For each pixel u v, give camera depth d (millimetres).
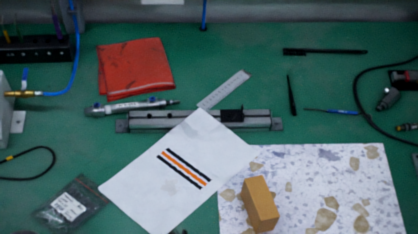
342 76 1301
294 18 1412
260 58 1324
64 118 1217
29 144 1179
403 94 1277
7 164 1151
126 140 1190
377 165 1170
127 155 1170
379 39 1367
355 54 1338
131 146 1183
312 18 1414
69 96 1249
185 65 1306
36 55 1269
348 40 1362
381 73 1309
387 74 1307
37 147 1169
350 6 1378
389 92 1249
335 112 1238
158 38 1342
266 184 1049
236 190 1130
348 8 1384
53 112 1225
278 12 1390
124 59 1302
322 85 1285
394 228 1094
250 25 1381
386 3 1372
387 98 1238
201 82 1280
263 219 1010
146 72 1278
